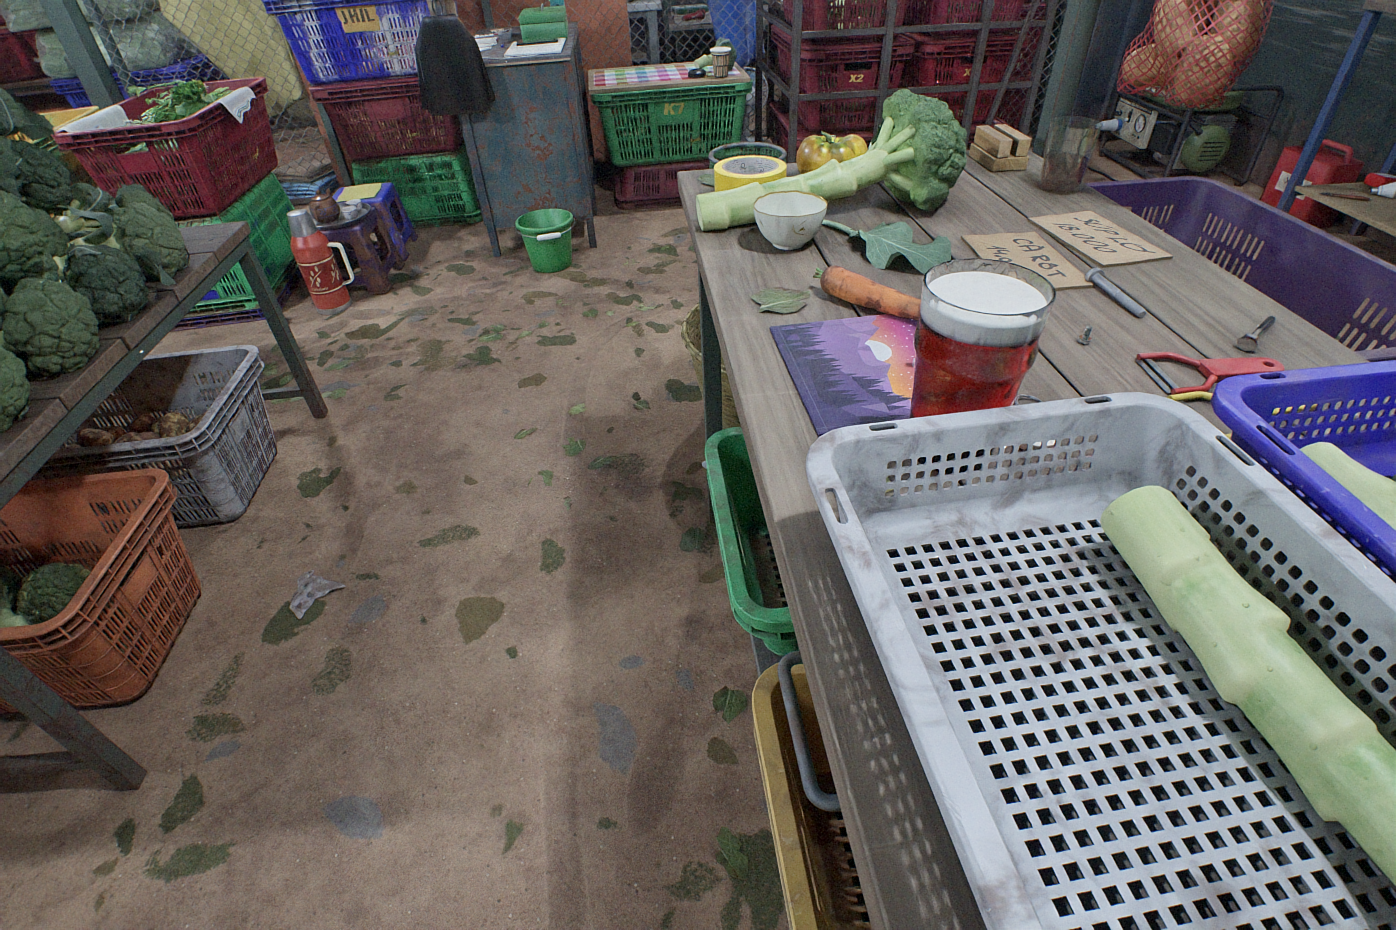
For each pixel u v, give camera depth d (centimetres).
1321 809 31.3
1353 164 261.5
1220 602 36.9
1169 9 78.5
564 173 271.1
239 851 108.9
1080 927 29.5
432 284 271.0
